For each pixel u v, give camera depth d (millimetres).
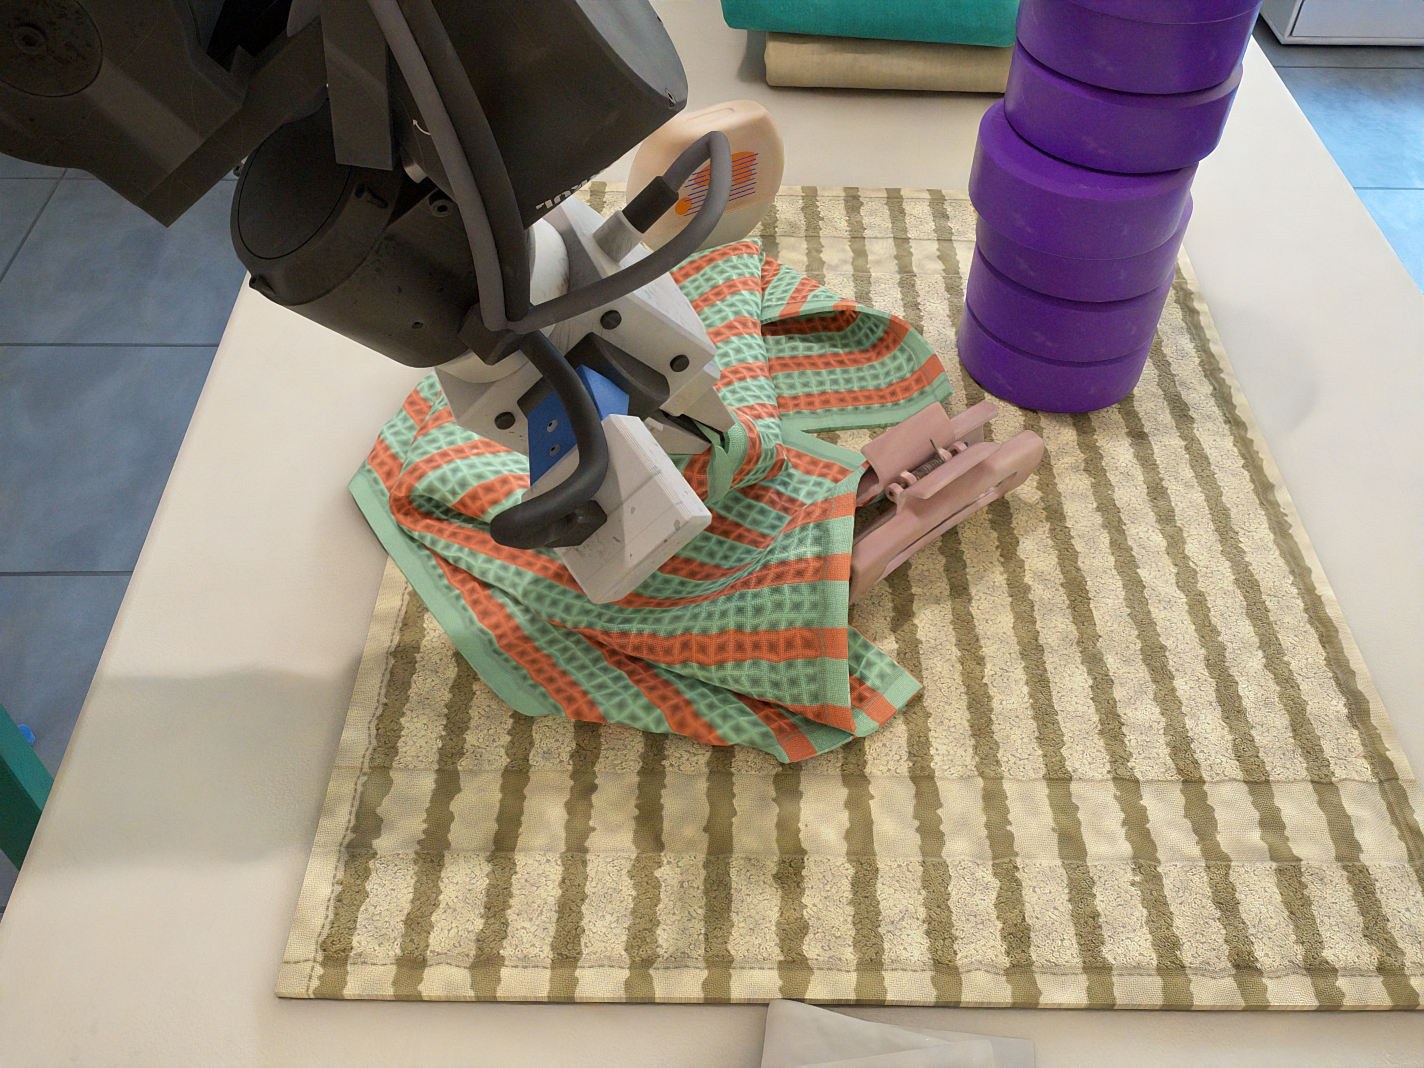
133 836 417
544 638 469
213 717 450
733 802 427
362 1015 380
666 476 320
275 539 508
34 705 1329
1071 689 464
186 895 404
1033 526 519
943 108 756
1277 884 413
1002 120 502
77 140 265
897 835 421
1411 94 2313
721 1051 376
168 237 1899
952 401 570
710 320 573
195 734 445
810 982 386
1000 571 502
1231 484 539
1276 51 2411
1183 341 605
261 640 473
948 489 473
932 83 754
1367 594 505
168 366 1701
